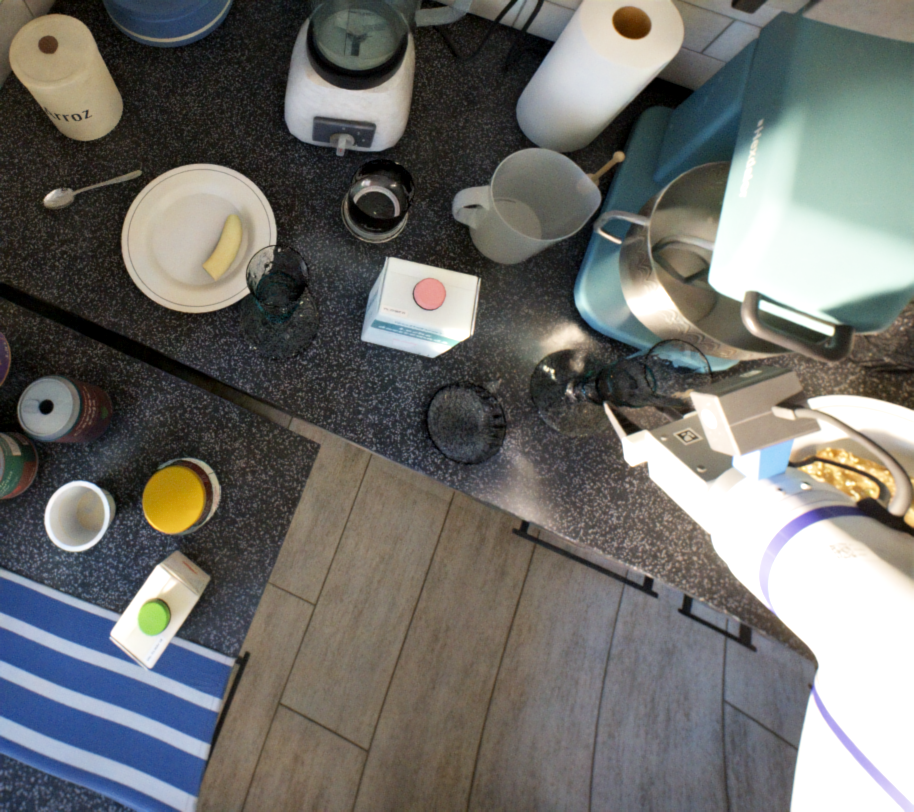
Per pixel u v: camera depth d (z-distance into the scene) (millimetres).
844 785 477
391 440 836
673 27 757
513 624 1550
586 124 870
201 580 744
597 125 876
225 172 934
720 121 770
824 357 580
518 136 963
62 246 925
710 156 819
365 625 1556
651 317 745
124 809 725
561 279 896
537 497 812
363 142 912
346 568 1595
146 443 841
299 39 903
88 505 817
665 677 1516
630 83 772
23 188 953
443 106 981
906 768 453
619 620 1548
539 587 1573
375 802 1454
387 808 1451
